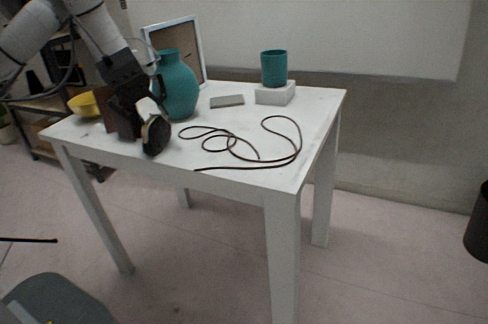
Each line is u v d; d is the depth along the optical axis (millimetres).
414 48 978
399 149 1332
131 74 474
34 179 1973
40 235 1475
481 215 1052
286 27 1141
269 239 645
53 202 1723
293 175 550
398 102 1222
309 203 1536
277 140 672
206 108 881
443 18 886
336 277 1146
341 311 1020
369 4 968
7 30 419
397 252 1215
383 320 970
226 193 640
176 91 752
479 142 1147
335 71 1151
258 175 560
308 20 1090
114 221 1539
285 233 609
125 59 461
